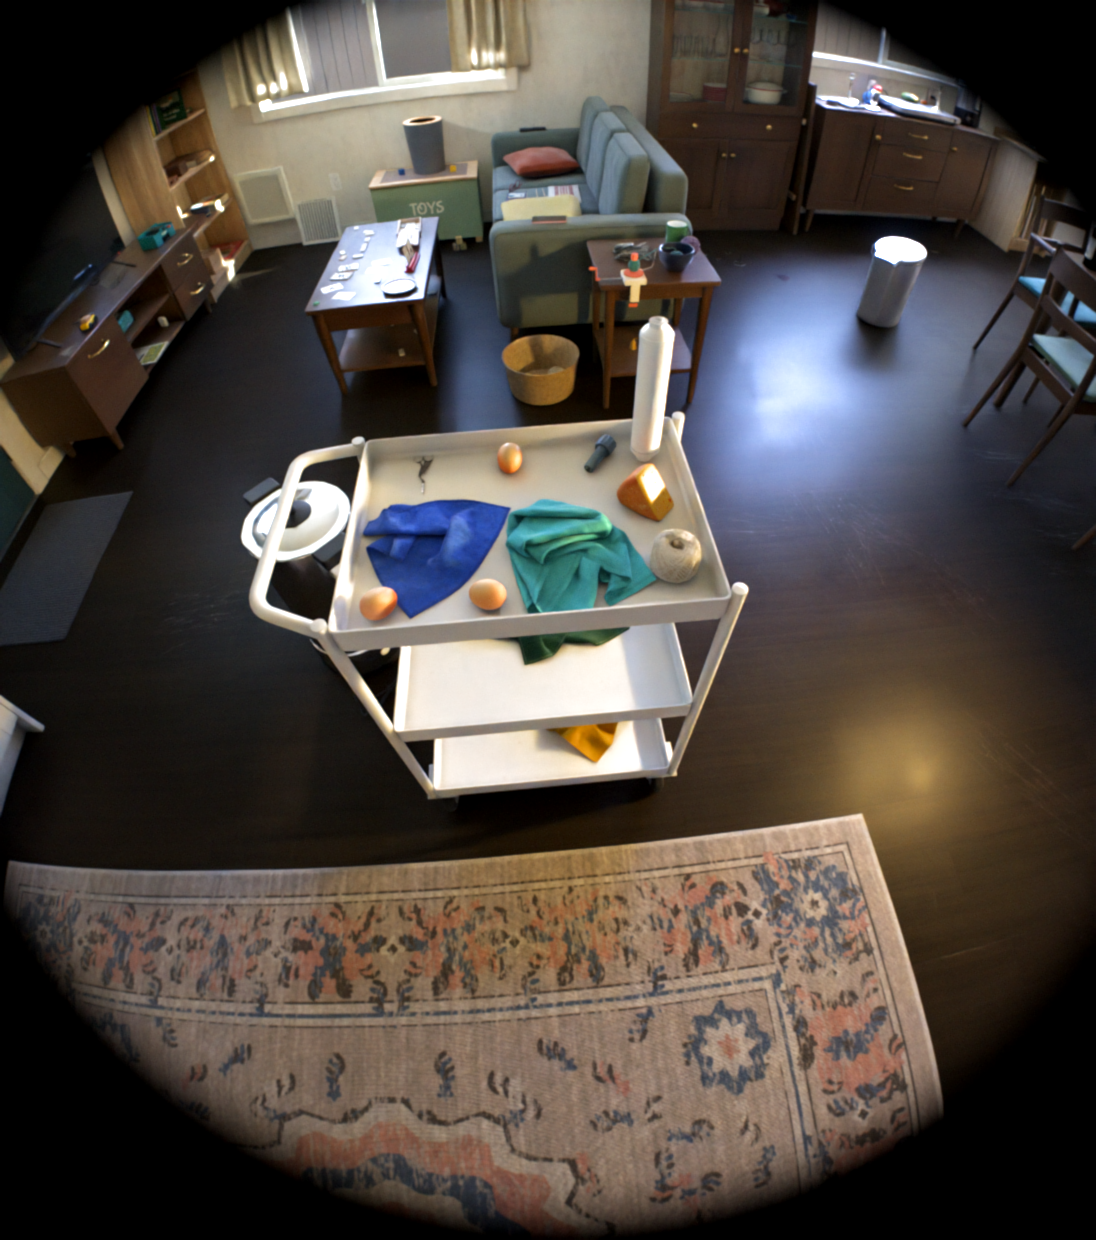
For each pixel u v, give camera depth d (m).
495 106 3.279
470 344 2.787
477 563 0.861
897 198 3.467
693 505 0.907
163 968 1.172
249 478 2.218
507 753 1.368
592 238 2.262
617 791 1.437
